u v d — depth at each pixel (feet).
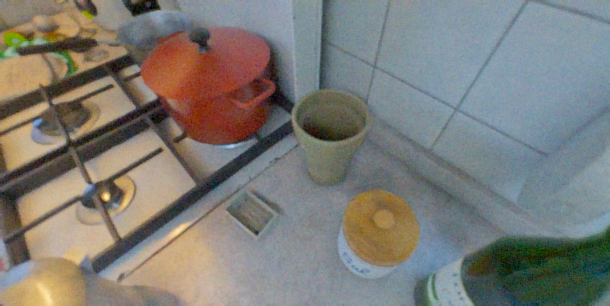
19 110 1.950
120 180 1.558
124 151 1.713
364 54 1.400
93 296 0.670
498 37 0.905
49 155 1.582
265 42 1.520
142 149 1.722
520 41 0.867
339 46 1.503
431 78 1.188
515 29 0.858
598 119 0.811
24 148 1.737
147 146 1.738
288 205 1.418
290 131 1.774
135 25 2.060
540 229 1.159
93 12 2.470
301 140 1.130
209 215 1.384
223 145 1.725
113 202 1.448
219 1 1.771
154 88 1.261
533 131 1.000
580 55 0.782
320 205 1.417
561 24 0.773
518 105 0.985
